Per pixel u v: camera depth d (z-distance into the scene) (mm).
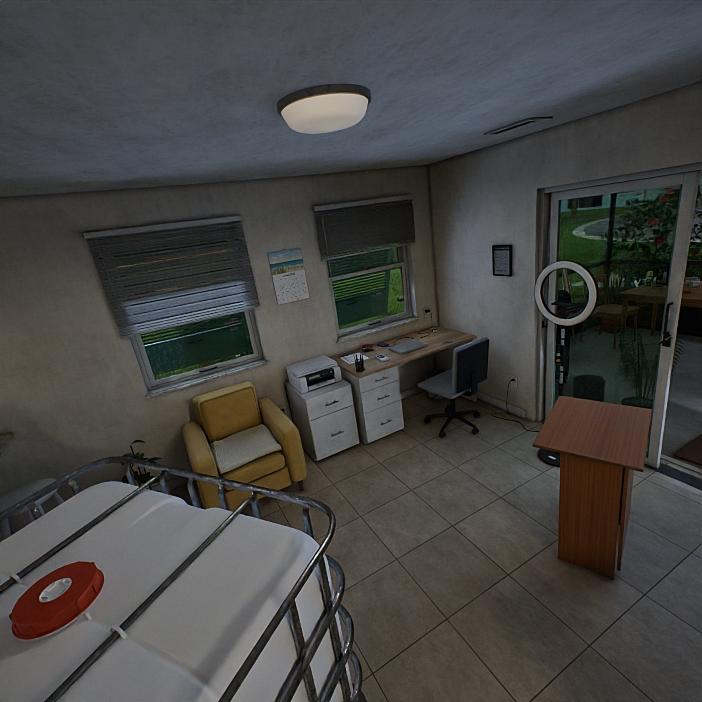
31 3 695
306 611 1094
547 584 2184
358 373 3453
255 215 3320
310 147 2240
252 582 1063
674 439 3221
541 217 3138
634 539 2386
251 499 1376
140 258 2961
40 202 2658
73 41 827
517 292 3478
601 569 2184
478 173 3505
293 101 1307
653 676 1744
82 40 827
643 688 1708
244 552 1162
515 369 3736
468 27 1013
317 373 3477
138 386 3182
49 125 1314
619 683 1733
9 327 2724
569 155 2793
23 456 2926
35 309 2767
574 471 2085
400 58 1143
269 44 944
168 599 1050
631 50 1415
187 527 1298
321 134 1954
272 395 3758
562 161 2845
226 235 3225
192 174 2602
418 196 4048
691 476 2809
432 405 4295
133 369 3138
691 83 2146
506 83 1560
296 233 3522
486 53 1209
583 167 2733
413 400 4468
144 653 925
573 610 2038
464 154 3584
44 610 1020
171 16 779
